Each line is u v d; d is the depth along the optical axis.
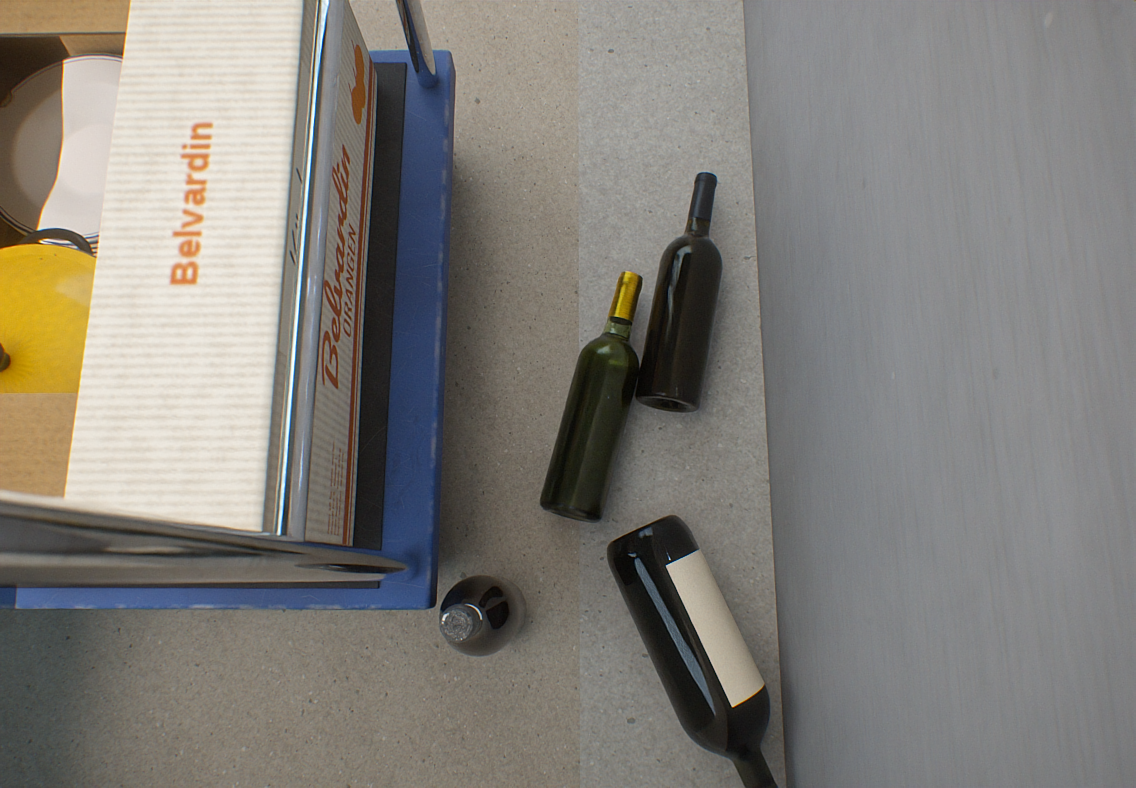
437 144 0.901
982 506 0.448
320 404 0.691
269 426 0.579
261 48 0.647
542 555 0.962
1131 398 0.328
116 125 0.633
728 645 0.848
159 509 0.565
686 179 1.069
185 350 0.592
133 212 0.616
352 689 0.930
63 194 0.826
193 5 0.657
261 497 0.567
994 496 0.435
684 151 1.078
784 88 0.903
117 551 0.256
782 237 0.912
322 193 0.497
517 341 1.021
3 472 0.578
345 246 0.774
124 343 0.593
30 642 0.945
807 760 0.817
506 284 1.039
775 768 0.907
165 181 0.622
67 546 0.229
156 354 0.591
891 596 0.577
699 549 0.895
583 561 0.960
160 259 0.608
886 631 0.586
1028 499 0.403
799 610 0.845
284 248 0.610
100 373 0.588
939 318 0.500
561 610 0.947
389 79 0.916
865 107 0.627
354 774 0.910
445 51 0.928
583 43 1.117
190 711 0.926
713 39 1.116
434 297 0.860
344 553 0.528
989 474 0.440
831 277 0.739
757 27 1.036
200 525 0.325
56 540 0.224
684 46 1.114
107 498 0.568
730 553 0.960
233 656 0.939
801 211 0.836
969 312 0.462
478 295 1.036
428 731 0.919
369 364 0.841
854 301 0.652
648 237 1.051
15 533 0.207
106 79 0.836
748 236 1.050
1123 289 0.333
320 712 0.925
